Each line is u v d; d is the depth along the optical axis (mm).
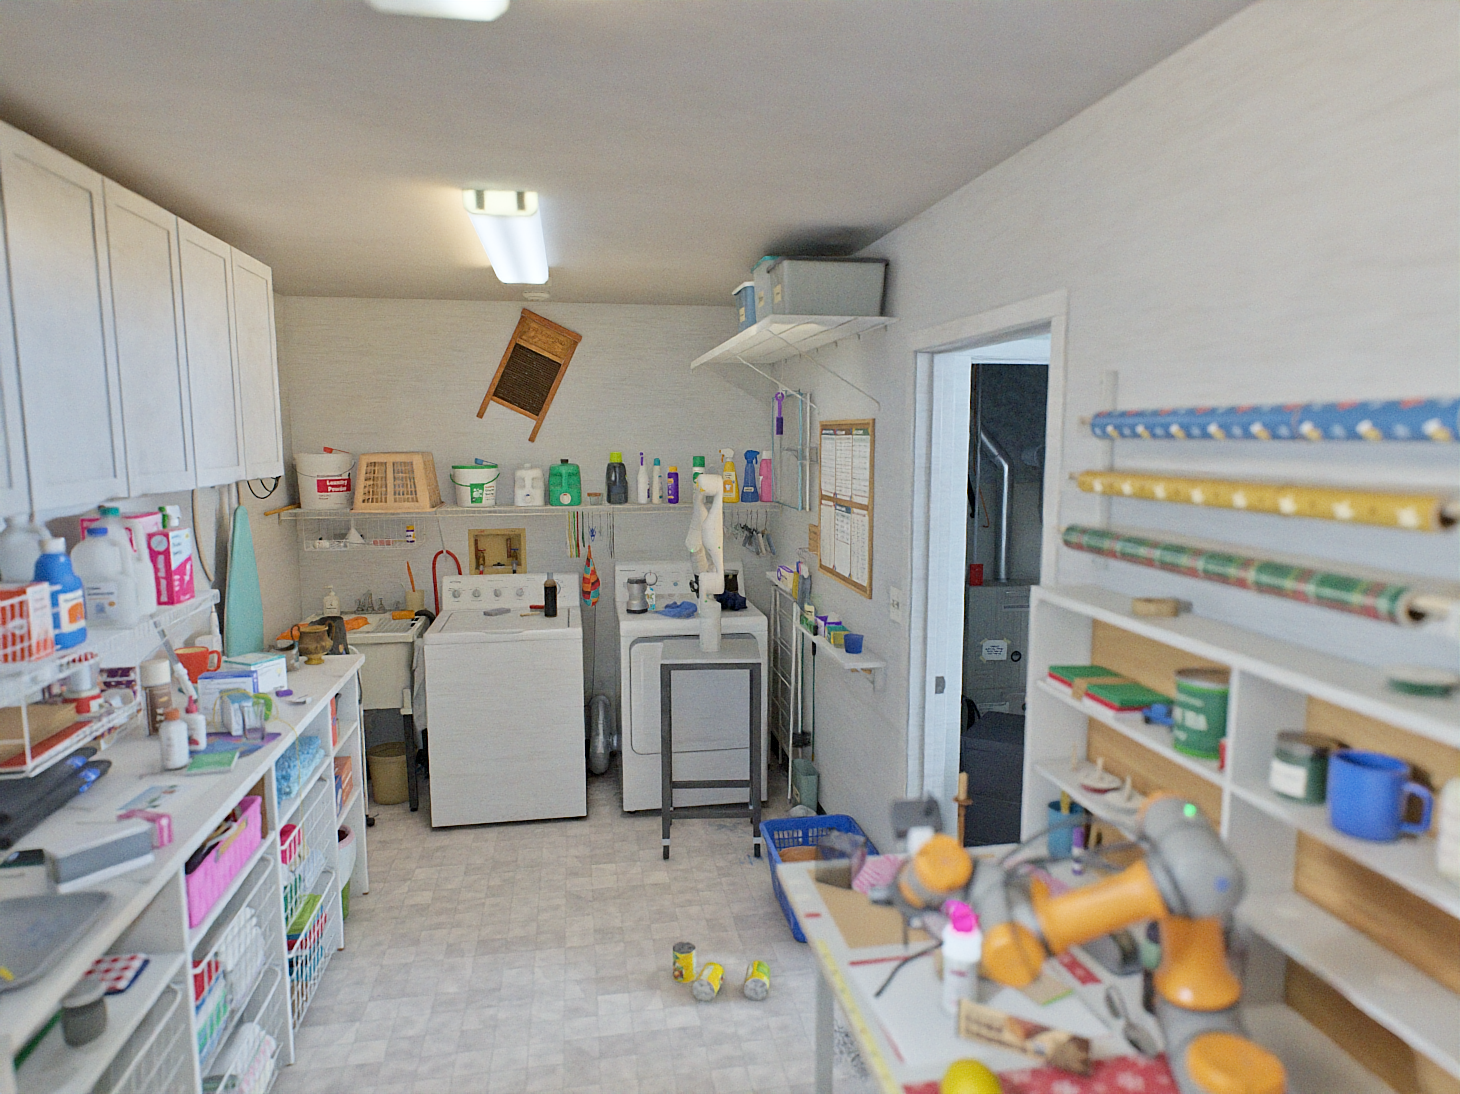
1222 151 1542
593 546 5002
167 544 2570
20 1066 1587
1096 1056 1319
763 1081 2566
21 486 1805
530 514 4626
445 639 4078
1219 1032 1025
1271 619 1458
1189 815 1034
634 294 4541
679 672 4278
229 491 3667
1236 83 1506
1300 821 1241
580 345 4860
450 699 4116
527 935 3312
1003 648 4646
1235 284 1519
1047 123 2030
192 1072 1982
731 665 3801
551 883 3694
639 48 1631
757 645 4036
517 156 2269
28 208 1861
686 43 1611
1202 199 1593
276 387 3385
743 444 5078
